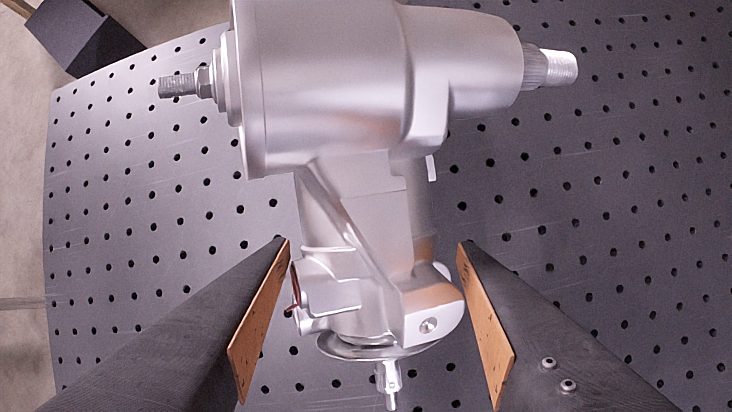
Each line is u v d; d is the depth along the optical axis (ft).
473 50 0.385
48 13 3.418
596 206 0.801
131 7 4.184
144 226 0.946
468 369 0.786
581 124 0.835
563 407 0.210
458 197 0.850
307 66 0.324
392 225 0.411
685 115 0.796
